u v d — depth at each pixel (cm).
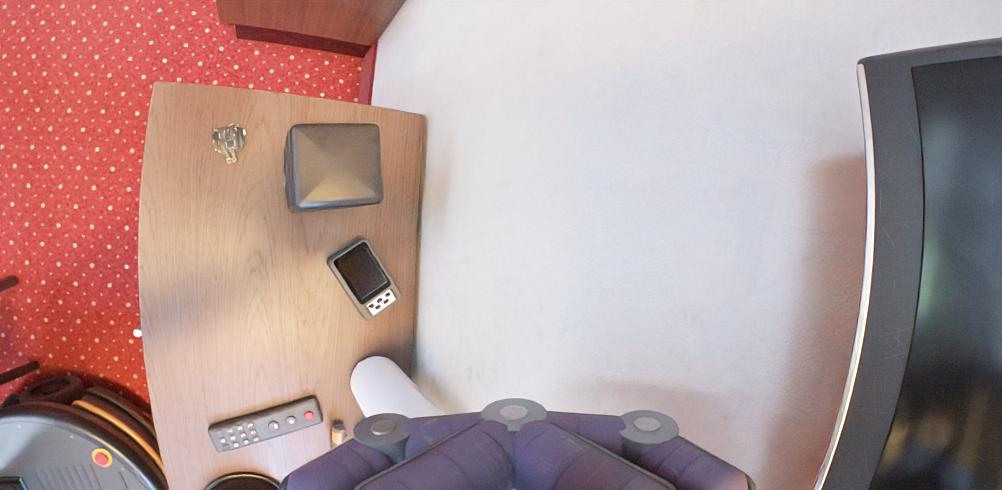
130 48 71.8
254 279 46.3
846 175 12.9
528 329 34.9
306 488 7.8
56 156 64.4
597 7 27.4
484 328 41.8
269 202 46.8
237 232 44.9
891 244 7.1
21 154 58.9
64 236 66.8
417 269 60.0
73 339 68.1
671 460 7.9
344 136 36.1
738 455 16.6
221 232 43.9
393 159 55.1
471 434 9.8
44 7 56.4
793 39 14.6
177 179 40.6
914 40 9.1
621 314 25.5
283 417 46.8
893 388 6.6
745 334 17.5
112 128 71.9
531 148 35.4
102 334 72.5
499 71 40.7
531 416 10.7
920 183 6.3
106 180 72.2
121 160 74.0
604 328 26.8
